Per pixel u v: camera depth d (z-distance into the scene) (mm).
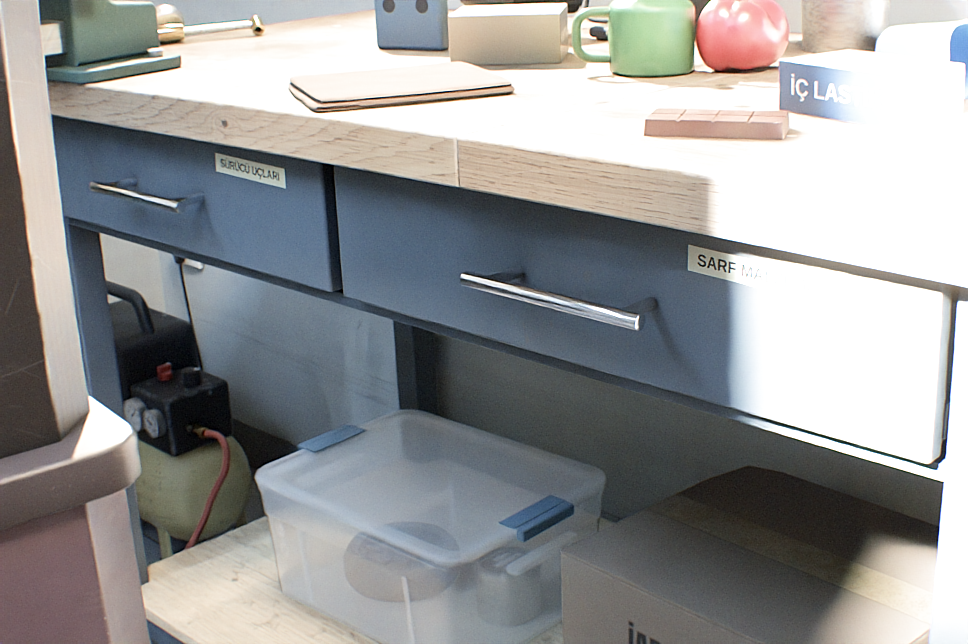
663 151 927
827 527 1379
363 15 1874
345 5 2067
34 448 415
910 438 836
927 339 810
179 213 1300
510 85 1179
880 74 970
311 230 1222
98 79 1386
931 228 752
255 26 1693
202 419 2132
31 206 400
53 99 1441
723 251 904
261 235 1281
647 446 1856
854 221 787
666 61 1227
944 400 829
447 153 1020
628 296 975
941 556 856
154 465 2147
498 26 1336
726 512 1425
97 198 1493
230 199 1303
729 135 960
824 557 1319
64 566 415
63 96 1423
